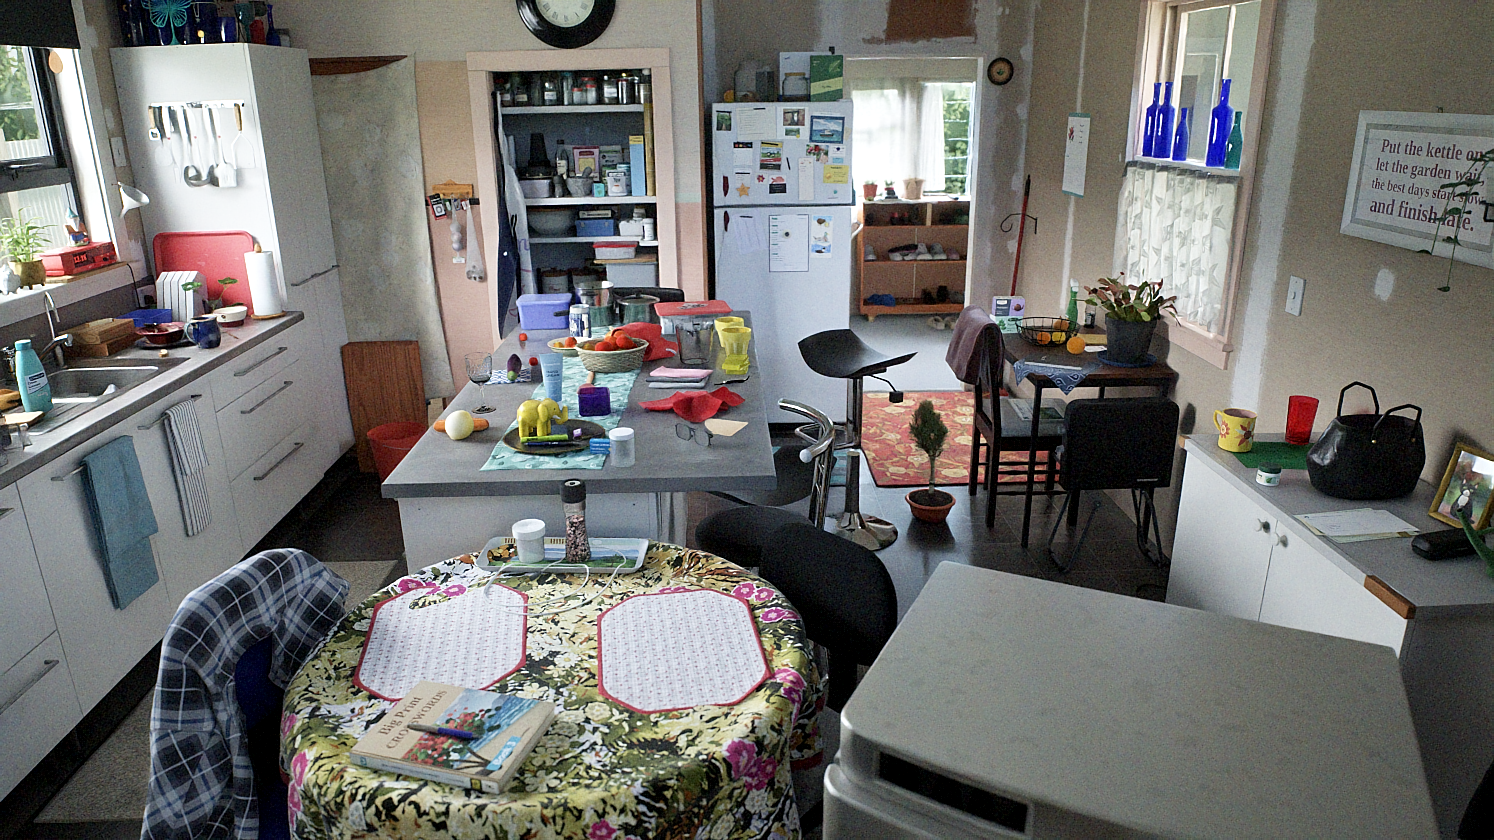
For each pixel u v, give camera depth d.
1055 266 5.075
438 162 4.498
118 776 2.641
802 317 5.127
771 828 1.639
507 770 1.513
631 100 4.636
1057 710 1.316
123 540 2.771
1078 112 4.682
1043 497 4.432
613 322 3.846
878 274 7.990
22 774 2.378
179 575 3.139
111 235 3.746
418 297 4.721
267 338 3.756
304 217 4.264
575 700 1.717
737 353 3.311
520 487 2.305
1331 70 2.710
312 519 4.307
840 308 5.117
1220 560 2.540
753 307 5.102
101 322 3.501
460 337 4.775
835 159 4.864
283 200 4.055
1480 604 1.795
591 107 4.618
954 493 4.492
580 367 3.249
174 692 1.680
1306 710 1.300
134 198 3.783
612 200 4.706
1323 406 2.802
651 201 4.713
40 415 2.723
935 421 4.106
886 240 7.900
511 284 4.607
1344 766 1.188
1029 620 1.543
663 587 2.110
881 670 1.416
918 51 5.351
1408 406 2.145
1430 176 2.321
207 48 3.742
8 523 2.364
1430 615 1.799
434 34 4.314
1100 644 1.471
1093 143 4.506
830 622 2.097
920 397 5.879
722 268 5.030
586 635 1.925
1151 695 1.343
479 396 2.954
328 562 3.890
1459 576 1.896
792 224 4.965
